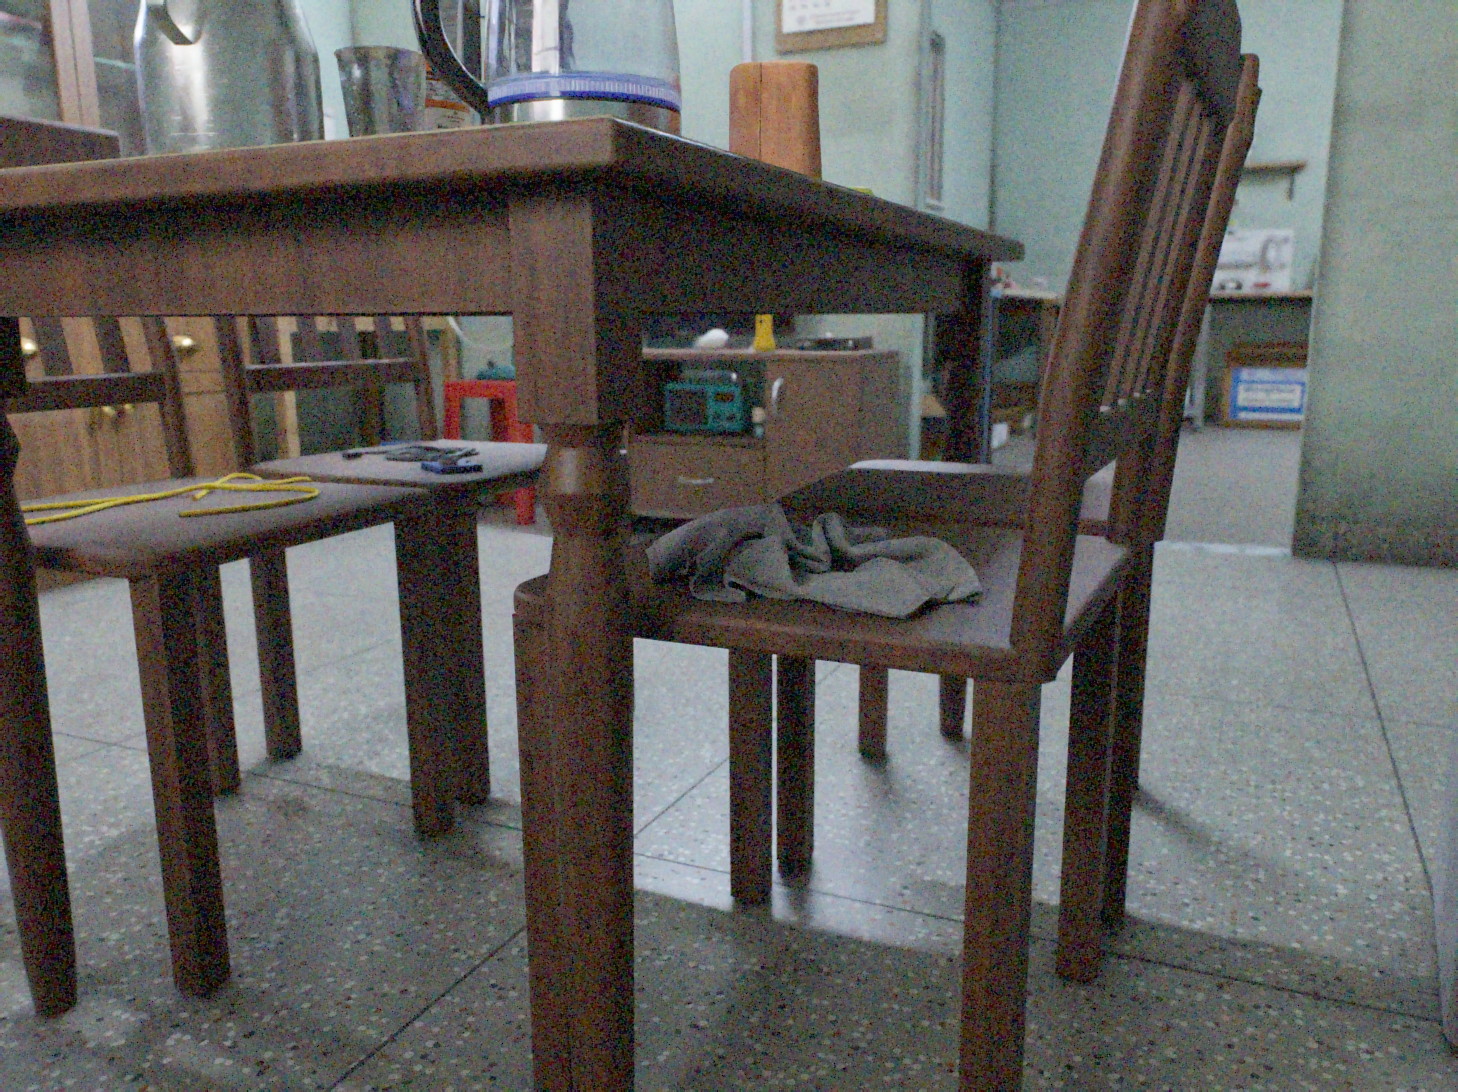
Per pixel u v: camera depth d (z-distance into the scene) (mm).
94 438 2853
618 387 716
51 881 1058
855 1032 1047
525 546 3307
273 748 1708
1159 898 1285
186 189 746
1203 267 1088
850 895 1296
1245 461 5134
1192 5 618
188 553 1041
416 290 759
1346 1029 1047
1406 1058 1006
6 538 991
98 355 2838
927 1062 1005
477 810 1527
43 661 1036
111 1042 1040
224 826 1483
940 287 1491
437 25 837
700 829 1466
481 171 653
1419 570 2924
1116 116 638
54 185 795
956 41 6344
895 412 3418
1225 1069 993
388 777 1639
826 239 1091
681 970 1149
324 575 2946
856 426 3118
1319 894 1292
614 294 703
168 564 1029
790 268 1014
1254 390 6589
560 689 748
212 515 1216
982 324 1642
